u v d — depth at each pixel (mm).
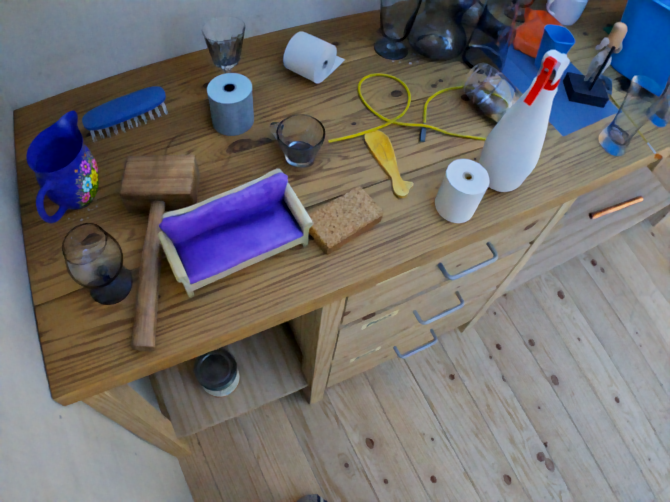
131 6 839
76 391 620
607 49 914
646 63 1022
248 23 1000
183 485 1285
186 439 1405
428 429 1500
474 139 922
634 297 1810
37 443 502
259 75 963
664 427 1535
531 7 1205
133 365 648
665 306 1800
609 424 1536
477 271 1128
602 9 1260
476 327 1696
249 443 1433
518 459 1464
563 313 1750
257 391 1337
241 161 846
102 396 749
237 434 1443
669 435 1519
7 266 623
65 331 661
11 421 459
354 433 1477
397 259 773
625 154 949
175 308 698
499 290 1405
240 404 1314
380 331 1162
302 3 1018
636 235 1972
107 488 674
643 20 946
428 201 836
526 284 1803
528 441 1496
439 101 968
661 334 1732
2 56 774
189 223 676
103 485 663
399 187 837
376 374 1582
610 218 1765
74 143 745
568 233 1709
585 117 991
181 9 897
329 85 963
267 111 912
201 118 891
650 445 1499
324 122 909
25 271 697
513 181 810
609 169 921
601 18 1230
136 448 966
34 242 729
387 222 807
